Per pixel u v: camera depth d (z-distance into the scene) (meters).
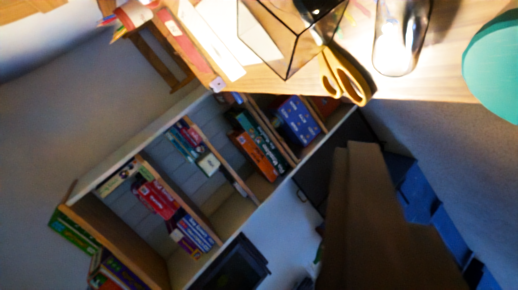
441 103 1.647
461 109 1.573
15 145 1.442
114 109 1.604
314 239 2.189
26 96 1.451
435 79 0.286
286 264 2.087
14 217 1.456
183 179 1.740
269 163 1.652
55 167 1.501
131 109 1.640
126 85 1.628
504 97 0.163
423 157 2.110
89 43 1.551
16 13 0.718
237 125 1.660
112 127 1.602
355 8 0.300
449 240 2.384
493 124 1.490
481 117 1.514
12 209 1.451
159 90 1.702
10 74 1.326
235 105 1.731
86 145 1.552
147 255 1.529
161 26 1.006
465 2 0.219
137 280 1.363
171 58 1.728
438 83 0.286
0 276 1.460
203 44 0.778
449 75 0.271
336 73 0.378
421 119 1.856
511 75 0.153
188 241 1.457
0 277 1.460
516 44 0.141
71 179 1.529
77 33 1.304
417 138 2.014
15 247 1.466
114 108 1.604
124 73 1.623
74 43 1.438
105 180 1.343
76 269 1.555
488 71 0.160
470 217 2.180
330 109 1.922
